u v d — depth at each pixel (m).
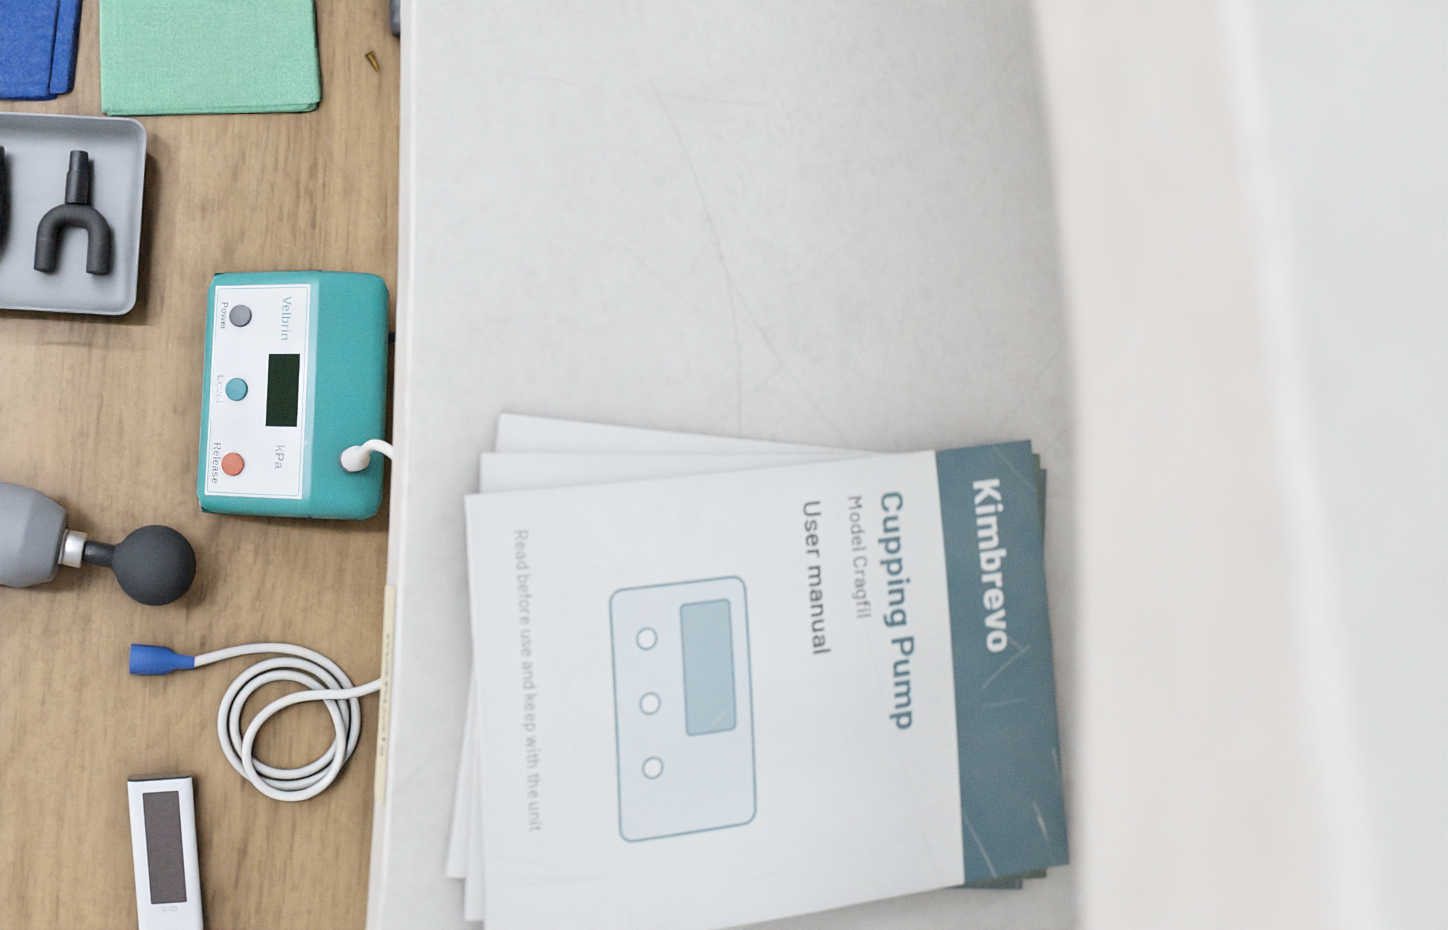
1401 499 0.063
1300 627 0.062
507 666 0.355
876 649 0.355
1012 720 0.349
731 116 0.404
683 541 0.362
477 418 0.382
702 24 0.411
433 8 0.411
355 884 0.718
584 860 0.342
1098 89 0.083
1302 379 0.064
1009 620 0.356
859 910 0.348
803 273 0.393
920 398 0.384
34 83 0.819
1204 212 0.072
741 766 0.347
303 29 0.828
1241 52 0.069
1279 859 0.062
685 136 0.402
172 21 0.828
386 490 0.770
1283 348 0.065
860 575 0.360
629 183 0.398
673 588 0.359
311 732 0.738
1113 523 0.079
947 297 0.391
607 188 0.398
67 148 0.812
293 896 0.716
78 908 0.714
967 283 0.392
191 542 0.763
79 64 0.827
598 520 0.364
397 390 0.399
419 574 0.372
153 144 0.816
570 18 0.411
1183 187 0.074
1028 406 0.383
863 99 0.406
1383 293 0.065
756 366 0.386
